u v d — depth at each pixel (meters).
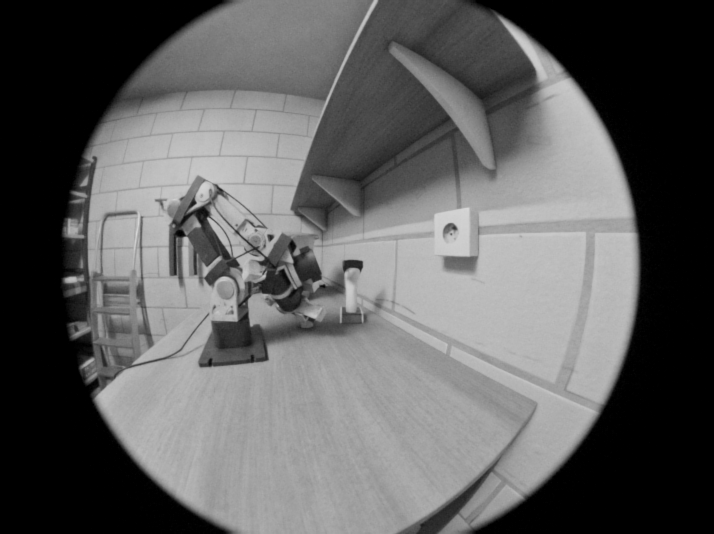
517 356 0.210
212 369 0.247
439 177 0.368
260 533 0.050
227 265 0.303
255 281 0.316
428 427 0.165
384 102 0.287
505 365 0.227
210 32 0.471
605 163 0.088
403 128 0.369
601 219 0.106
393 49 0.157
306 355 0.340
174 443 0.100
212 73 0.785
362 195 0.748
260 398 0.207
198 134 0.973
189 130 0.938
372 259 0.677
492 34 0.102
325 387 0.248
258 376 0.256
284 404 0.204
